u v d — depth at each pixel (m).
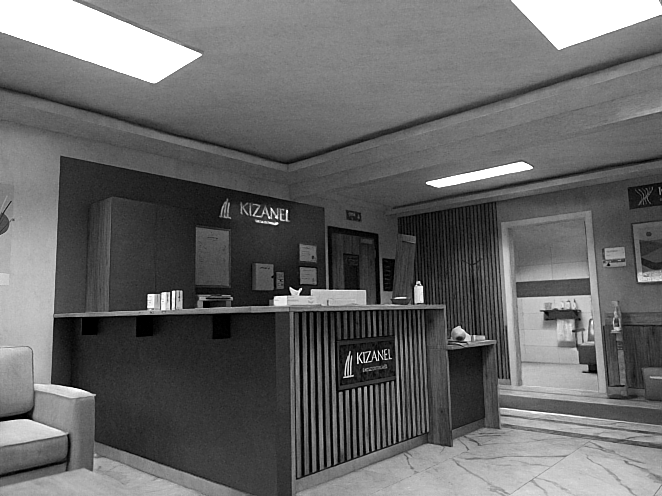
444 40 3.352
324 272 6.761
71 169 4.479
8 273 4.036
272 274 5.994
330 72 3.763
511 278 6.867
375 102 4.324
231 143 5.278
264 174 5.925
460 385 4.169
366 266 7.447
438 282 7.580
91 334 3.997
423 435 3.914
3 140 4.108
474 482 3.026
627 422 4.467
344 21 3.106
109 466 3.523
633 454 3.517
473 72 3.816
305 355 3.012
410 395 3.781
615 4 2.952
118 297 4.206
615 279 6.016
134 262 4.337
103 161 4.699
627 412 4.874
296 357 2.957
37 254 4.211
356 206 7.404
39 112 3.992
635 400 5.499
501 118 4.346
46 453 2.545
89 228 4.506
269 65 3.635
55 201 4.356
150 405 3.419
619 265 5.989
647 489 2.846
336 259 6.972
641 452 3.561
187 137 5.064
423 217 7.828
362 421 3.364
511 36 3.322
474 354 4.397
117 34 3.144
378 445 3.431
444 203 7.236
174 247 4.633
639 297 5.839
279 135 5.073
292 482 2.638
